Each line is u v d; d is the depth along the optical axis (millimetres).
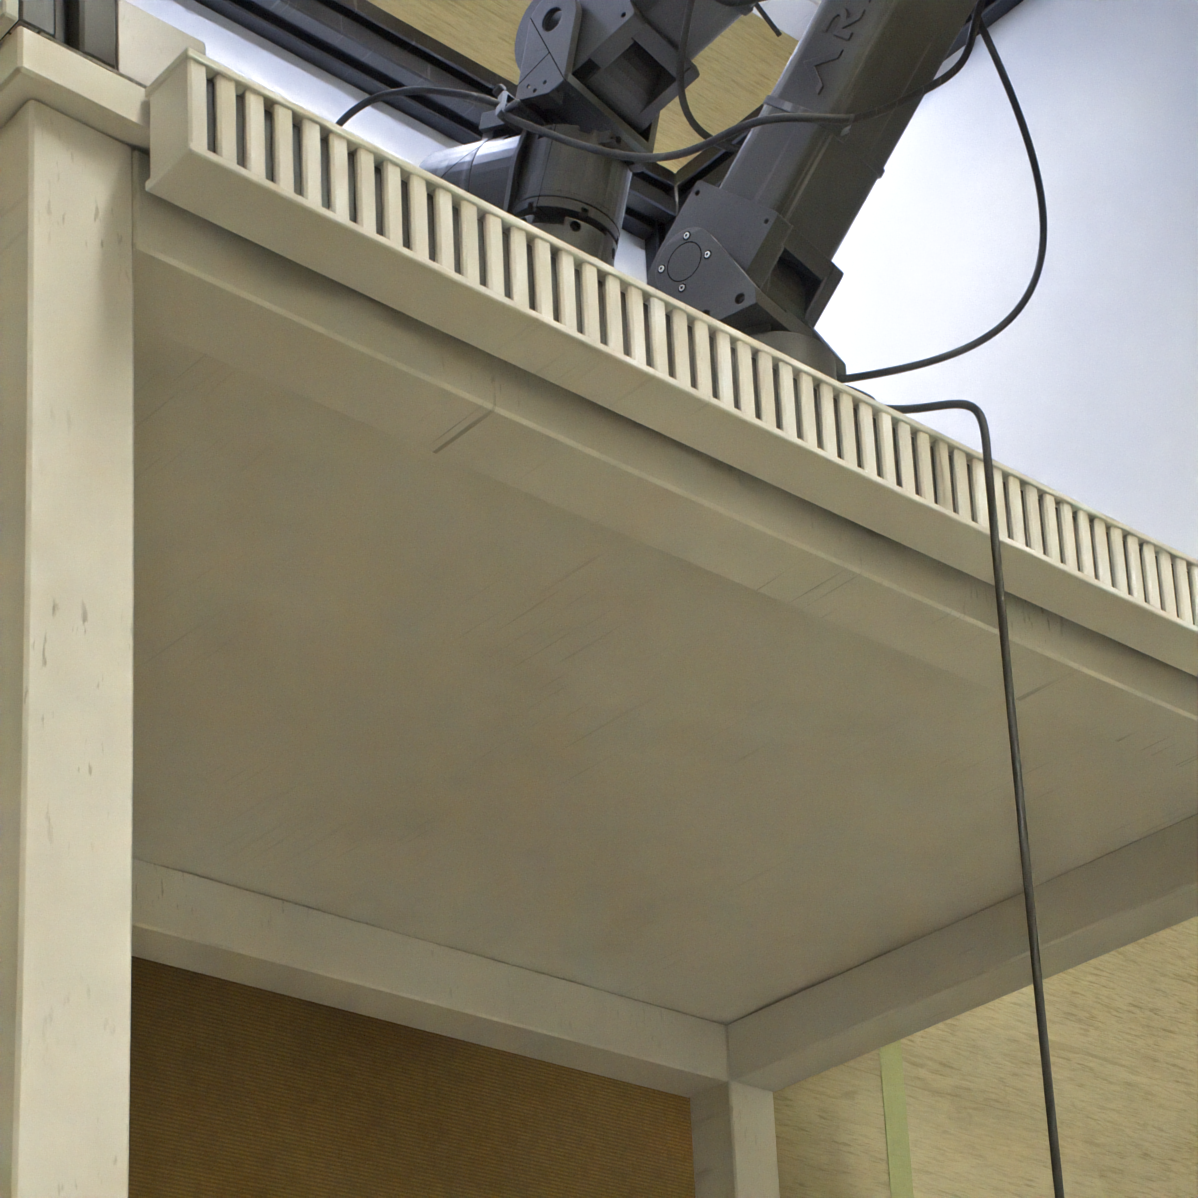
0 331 1039
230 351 1131
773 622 1440
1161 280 1861
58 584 997
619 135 1508
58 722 980
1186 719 1474
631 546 1364
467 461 1211
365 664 1459
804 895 1765
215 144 1057
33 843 958
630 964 1855
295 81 2017
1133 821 1689
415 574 1378
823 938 1831
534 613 1419
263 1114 1922
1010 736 1243
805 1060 1921
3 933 953
